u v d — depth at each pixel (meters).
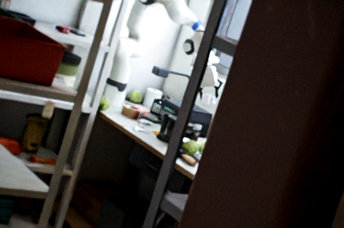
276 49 0.117
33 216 5.191
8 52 3.147
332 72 0.109
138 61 5.558
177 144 2.099
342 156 0.113
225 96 0.124
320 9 0.112
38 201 5.497
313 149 0.111
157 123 5.052
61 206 5.106
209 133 0.125
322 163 0.112
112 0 3.215
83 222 5.246
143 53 5.333
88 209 5.322
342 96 0.110
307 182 0.112
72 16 5.230
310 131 0.110
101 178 5.684
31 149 5.126
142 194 5.716
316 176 0.112
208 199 0.123
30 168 4.917
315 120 0.110
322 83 0.110
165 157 2.128
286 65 0.115
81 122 5.482
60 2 5.164
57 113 5.322
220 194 0.122
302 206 0.112
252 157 0.118
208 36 2.065
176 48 5.650
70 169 5.076
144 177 5.725
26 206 5.247
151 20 5.515
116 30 4.926
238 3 5.459
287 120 0.113
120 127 4.853
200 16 5.503
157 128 5.061
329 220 0.116
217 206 0.122
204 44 2.072
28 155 5.089
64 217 5.127
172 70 5.651
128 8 5.405
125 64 5.249
